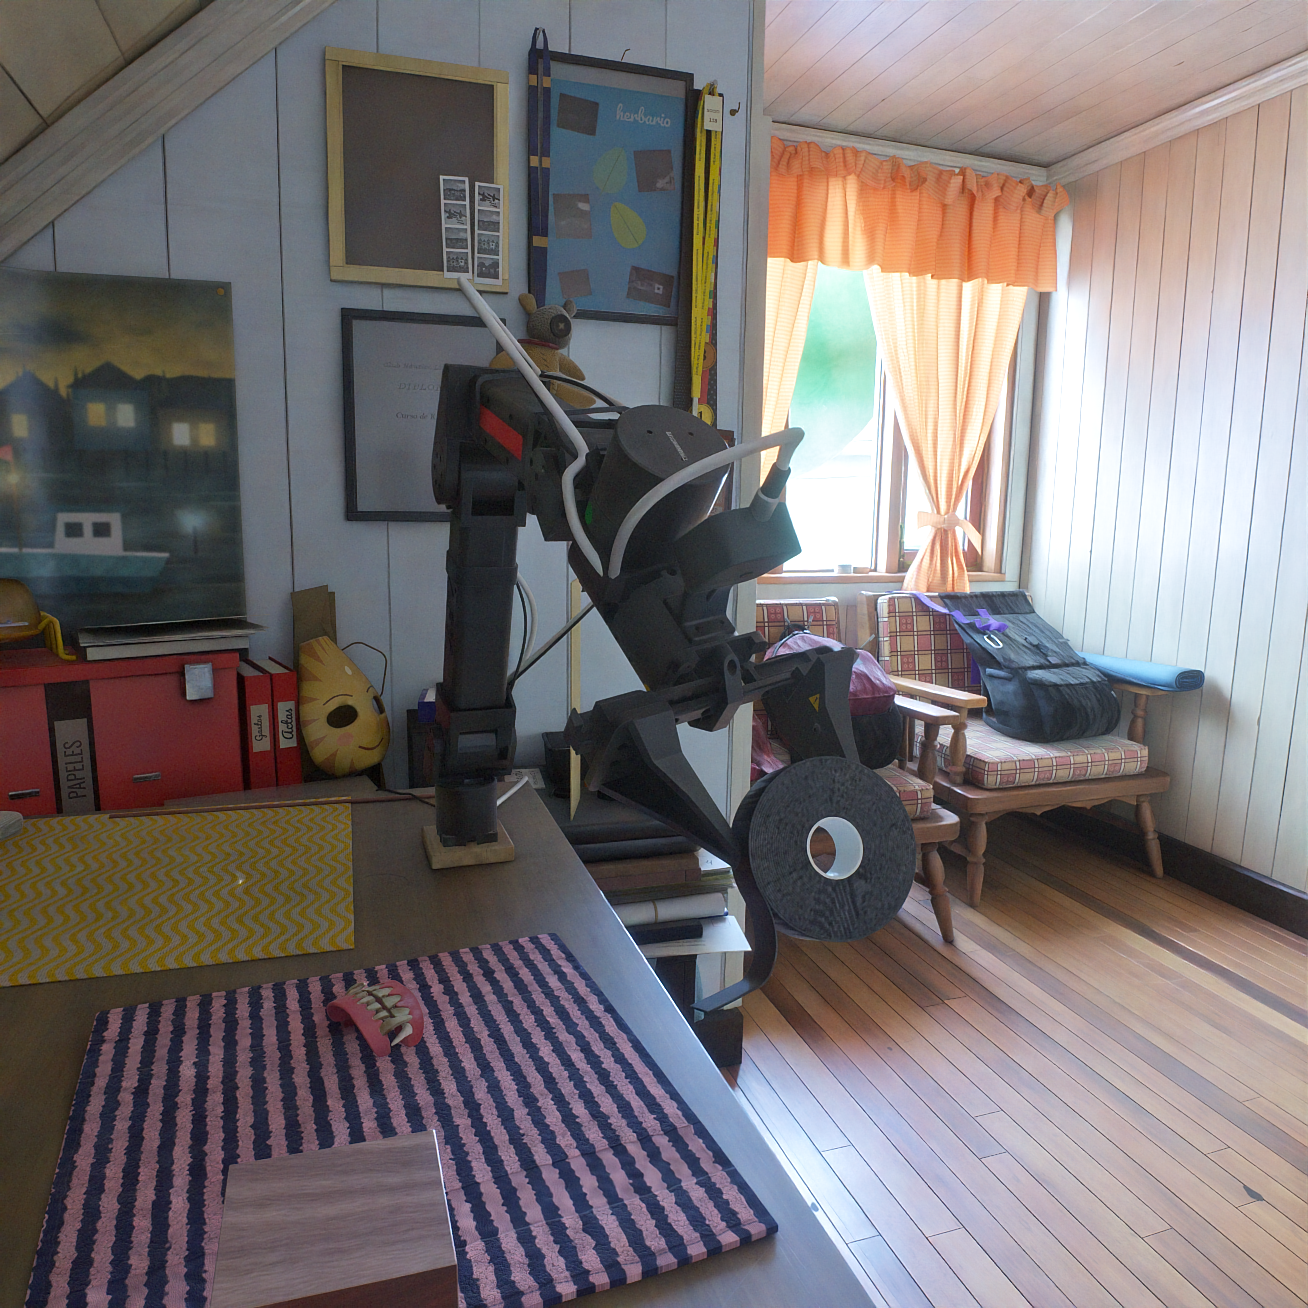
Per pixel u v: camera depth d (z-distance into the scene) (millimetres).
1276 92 2348
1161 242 2736
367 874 874
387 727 1419
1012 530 3342
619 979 689
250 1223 334
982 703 2524
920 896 2626
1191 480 2678
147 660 1187
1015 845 3032
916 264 2978
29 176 1231
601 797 1405
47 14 1036
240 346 1366
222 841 945
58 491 1317
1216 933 2399
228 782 1273
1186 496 2697
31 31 1040
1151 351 2793
